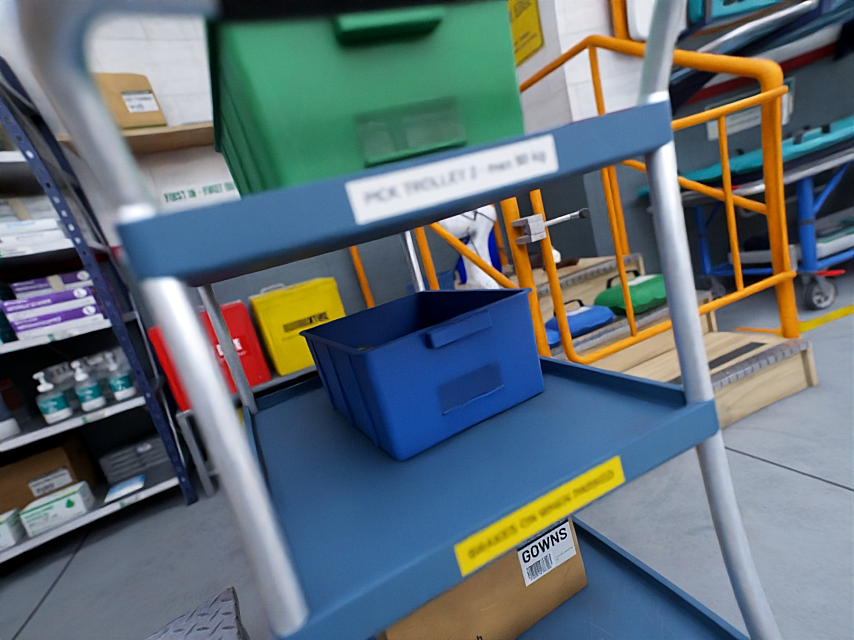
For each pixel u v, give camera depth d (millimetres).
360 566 460
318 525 550
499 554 442
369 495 581
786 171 2104
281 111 403
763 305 2513
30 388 2210
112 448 2261
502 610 722
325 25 410
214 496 2057
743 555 578
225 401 343
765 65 1504
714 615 682
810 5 2140
